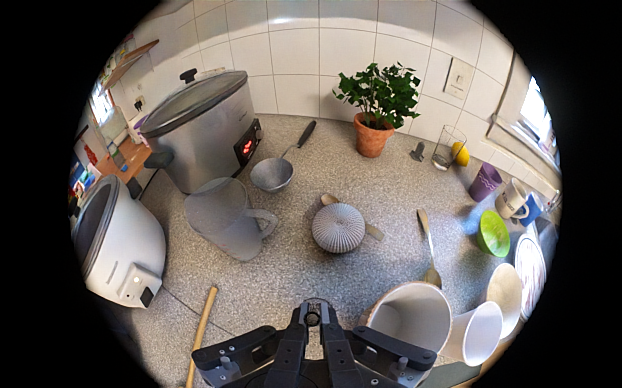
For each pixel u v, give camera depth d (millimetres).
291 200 352
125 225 157
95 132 1274
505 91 232
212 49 401
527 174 359
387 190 365
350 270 265
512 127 279
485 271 227
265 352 80
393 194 359
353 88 337
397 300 195
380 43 321
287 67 441
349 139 480
